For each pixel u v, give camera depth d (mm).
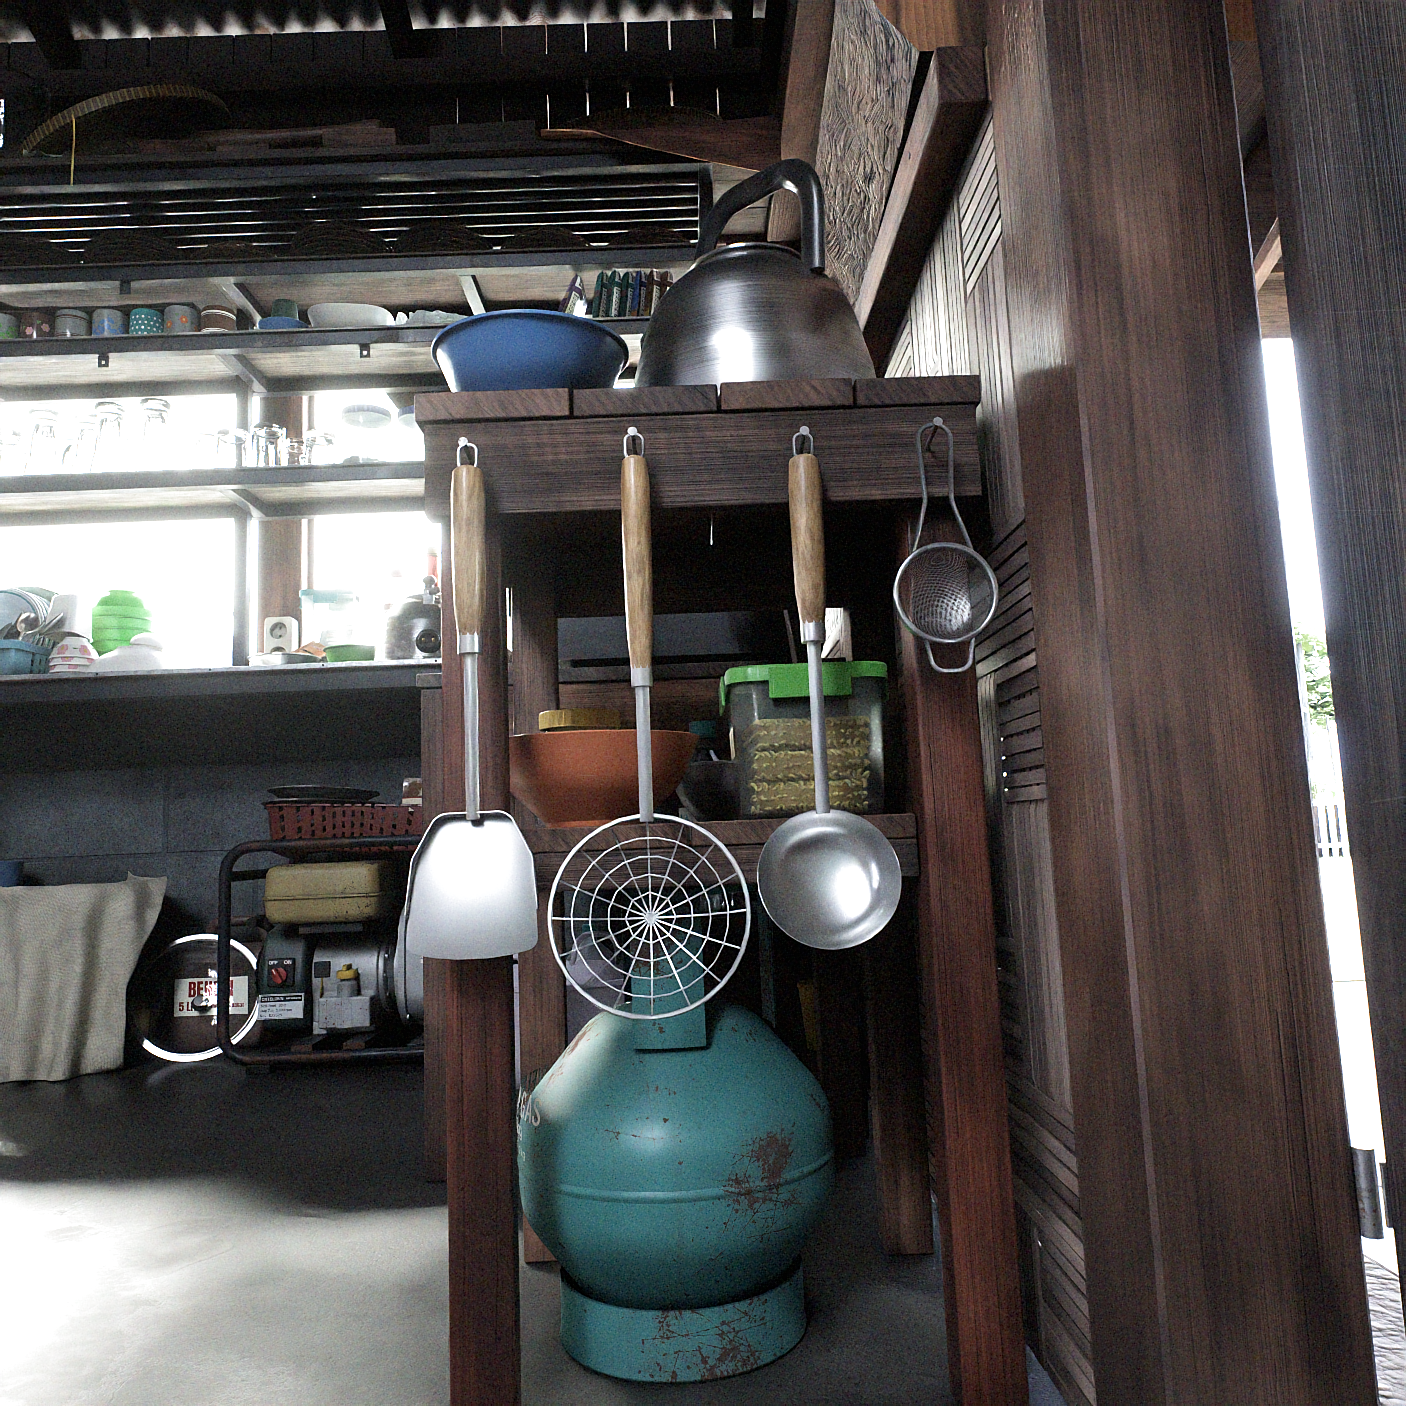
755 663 1394
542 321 817
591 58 2706
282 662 2356
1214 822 595
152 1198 1300
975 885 781
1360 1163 569
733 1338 818
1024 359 734
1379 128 615
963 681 800
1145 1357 585
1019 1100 818
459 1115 759
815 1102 878
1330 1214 569
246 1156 1463
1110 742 602
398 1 2597
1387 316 600
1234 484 619
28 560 6620
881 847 738
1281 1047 580
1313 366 599
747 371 838
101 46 2766
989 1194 755
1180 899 589
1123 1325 626
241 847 2057
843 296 903
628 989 1011
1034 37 677
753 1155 811
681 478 796
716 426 801
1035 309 708
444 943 720
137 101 2257
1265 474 620
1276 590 611
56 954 2091
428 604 2266
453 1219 750
